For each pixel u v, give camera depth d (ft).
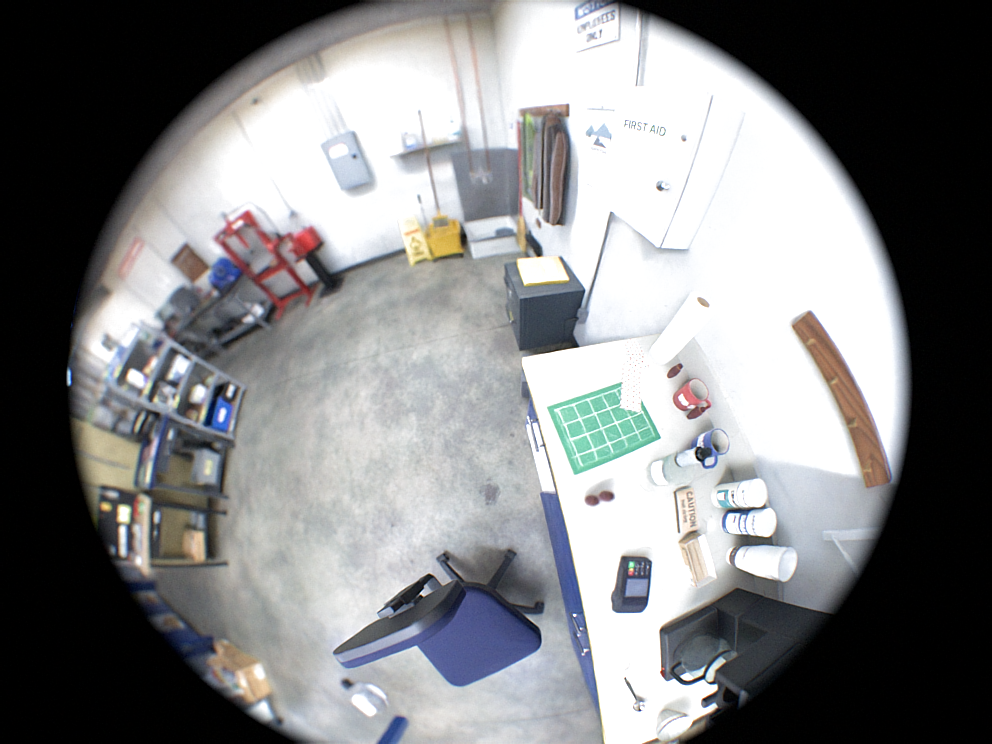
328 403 5.941
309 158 4.349
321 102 2.772
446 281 7.813
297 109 2.626
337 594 3.468
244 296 8.112
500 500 4.404
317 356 6.908
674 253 1.897
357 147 4.477
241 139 2.472
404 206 7.277
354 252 8.515
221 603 2.701
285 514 4.442
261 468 5.122
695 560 1.235
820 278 0.535
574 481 1.832
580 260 4.186
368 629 1.550
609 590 1.331
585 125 2.056
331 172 5.143
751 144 0.497
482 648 1.857
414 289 7.824
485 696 2.146
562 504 1.781
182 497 3.483
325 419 5.703
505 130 4.983
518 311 4.854
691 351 2.025
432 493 4.590
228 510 4.437
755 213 0.824
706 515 1.457
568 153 2.867
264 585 3.362
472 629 2.021
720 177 0.919
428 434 5.233
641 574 1.255
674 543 1.413
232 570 3.430
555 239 5.014
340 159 4.646
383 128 4.330
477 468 4.767
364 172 5.361
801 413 0.868
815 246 0.484
